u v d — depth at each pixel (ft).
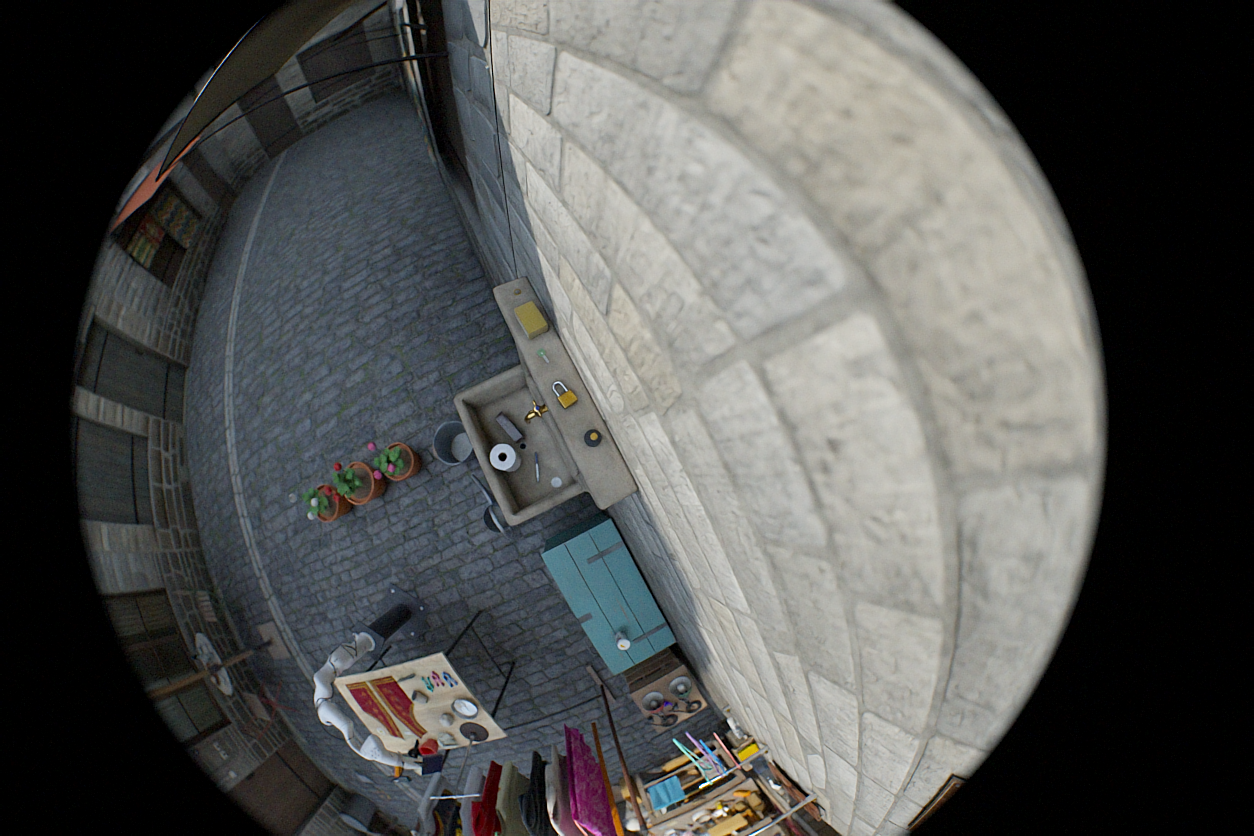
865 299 0.397
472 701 3.578
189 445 5.202
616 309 1.466
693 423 1.294
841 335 0.485
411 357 7.121
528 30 0.580
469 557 6.329
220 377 6.023
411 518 6.333
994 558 0.180
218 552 4.803
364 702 3.173
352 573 5.792
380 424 6.679
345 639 5.304
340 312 7.118
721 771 4.465
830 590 0.757
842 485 0.622
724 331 0.845
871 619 0.568
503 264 3.984
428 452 6.698
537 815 1.946
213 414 5.739
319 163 8.619
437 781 2.701
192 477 5.026
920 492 0.388
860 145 0.221
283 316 6.862
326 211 7.900
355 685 3.243
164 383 4.104
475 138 2.128
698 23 0.233
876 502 0.519
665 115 0.533
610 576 5.101
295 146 9.121
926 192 0.169
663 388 1.401
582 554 5.135
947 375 0.277
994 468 0.199
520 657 5.933
